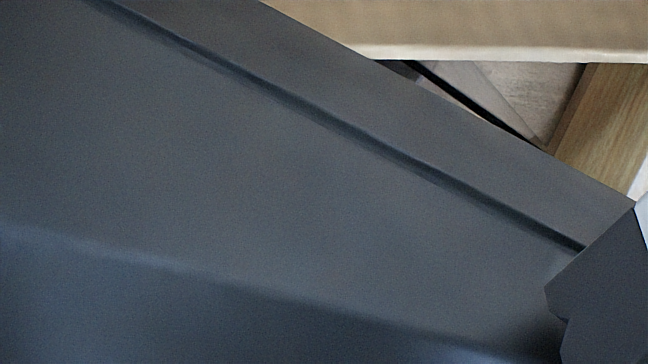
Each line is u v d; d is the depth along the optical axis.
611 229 0.128
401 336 0.126
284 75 0.143
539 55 0.293
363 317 0.124
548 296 0.129
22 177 0.116
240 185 0.127
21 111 0.121
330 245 0.128
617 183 0.510
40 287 0.116
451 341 0.127
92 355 0.120
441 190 0.140
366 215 0.133
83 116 0.124
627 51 0.299
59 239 0.114
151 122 0.127
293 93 0.141
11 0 0.129
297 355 0.125
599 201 0.161
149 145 0.125
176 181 0.124
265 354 0.124
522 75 0.535
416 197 0.138
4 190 0.114
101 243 0.116
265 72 0.141
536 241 0.142
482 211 0.141
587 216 0.154
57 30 0.130
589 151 0.526
